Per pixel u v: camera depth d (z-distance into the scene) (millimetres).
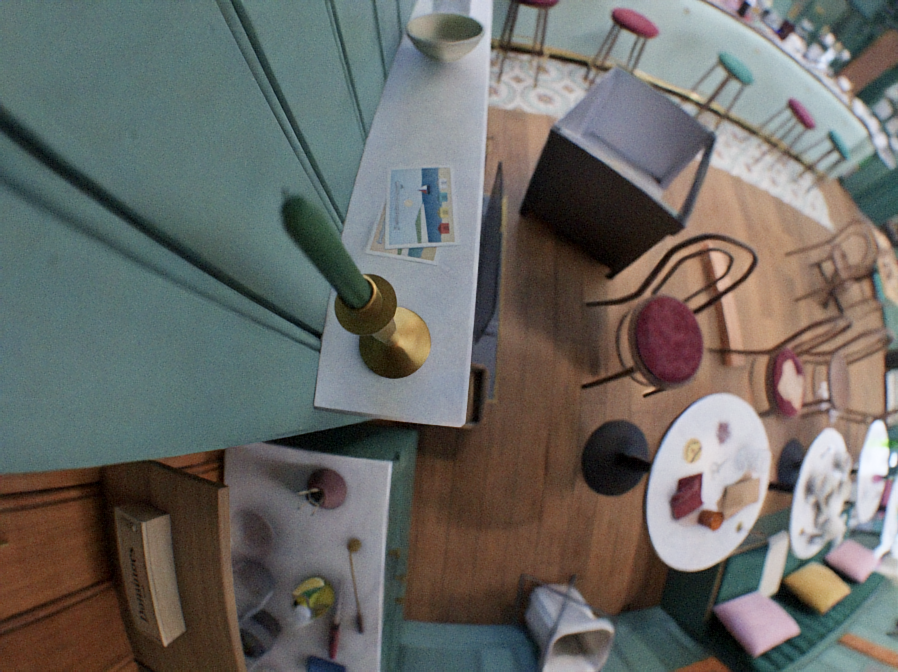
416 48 504
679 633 1059
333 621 559
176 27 89
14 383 55
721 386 1597
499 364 1598
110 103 75
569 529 1457
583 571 1412
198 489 313
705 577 1097
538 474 1508
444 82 522
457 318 438
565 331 1633
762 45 1124
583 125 1583
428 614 1362
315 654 554
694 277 1716
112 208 106
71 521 228
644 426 1553
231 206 202
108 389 111
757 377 1611
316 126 306
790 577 898
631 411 1570
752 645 616
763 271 1753
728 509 768
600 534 1451
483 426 1545
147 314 138
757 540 1109
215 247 193
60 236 73
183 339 172
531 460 1520
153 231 138
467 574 1410
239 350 240
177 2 78
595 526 1459
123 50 66
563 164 1216
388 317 259
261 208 243
